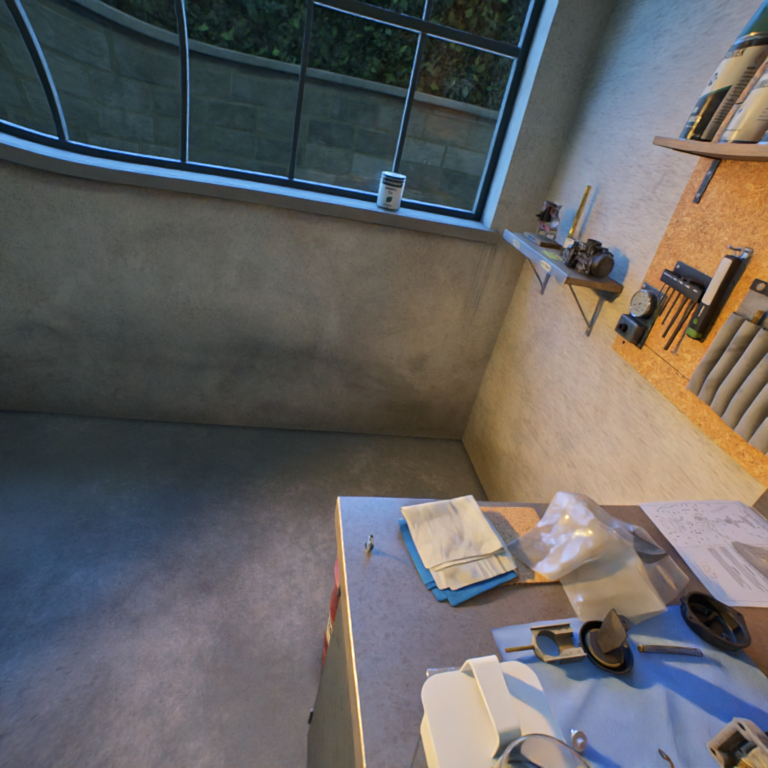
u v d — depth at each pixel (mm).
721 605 697
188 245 1791
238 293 1920
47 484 1738
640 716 559
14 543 1526
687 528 862
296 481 2025
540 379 1840
